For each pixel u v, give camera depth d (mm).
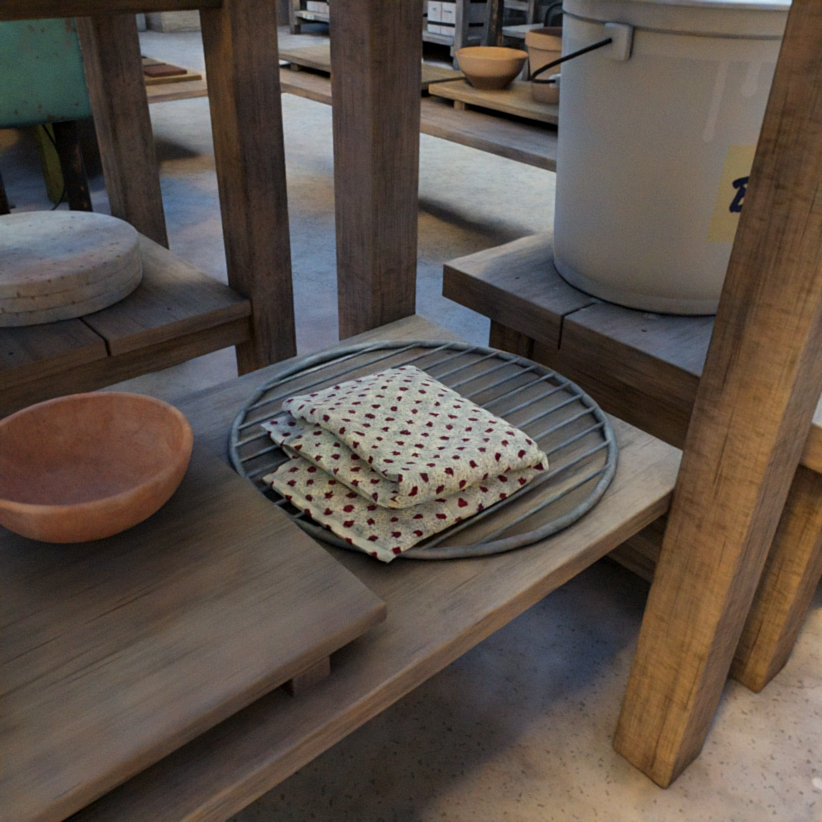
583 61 726
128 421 548
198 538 501
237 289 1012
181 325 943
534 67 1567
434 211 2066
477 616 494
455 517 549
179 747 393
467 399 708
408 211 788
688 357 721
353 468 570
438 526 539
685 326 774
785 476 574
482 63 1625
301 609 454
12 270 909
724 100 670
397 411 619
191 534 504
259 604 456
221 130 910
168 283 1024
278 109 907
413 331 817
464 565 531
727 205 723
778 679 838
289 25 4938
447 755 753
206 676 413
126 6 766
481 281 857
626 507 587
